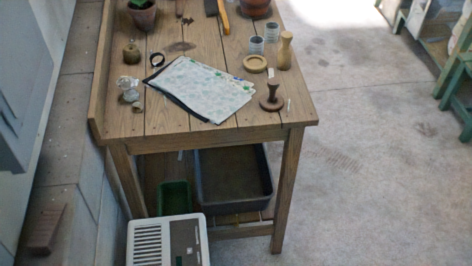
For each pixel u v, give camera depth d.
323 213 1.983
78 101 1.146
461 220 1.964
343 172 2.149
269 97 1.193
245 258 1.826
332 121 2.395
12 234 0.832
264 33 1.422
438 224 1.949
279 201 1.519
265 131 1.236
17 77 0.669
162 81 1.268
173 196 1.754
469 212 1.994
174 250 1.242
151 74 1.306
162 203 1.727
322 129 2.352
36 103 0.755
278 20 1.518
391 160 2.205
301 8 3.210
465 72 2.239
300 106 1.215
